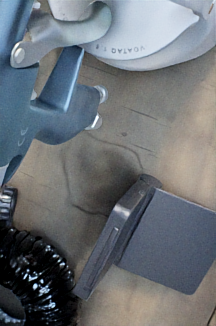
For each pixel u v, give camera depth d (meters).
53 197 0.429
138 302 0.423
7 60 0.138
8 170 0.184
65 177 0.420
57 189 0.426
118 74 0.383
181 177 0.384
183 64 0.363
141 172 0.394
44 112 0.180
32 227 0.444
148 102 0.379
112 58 0.226
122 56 0.225
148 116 0.382
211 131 0.367
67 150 0.413
